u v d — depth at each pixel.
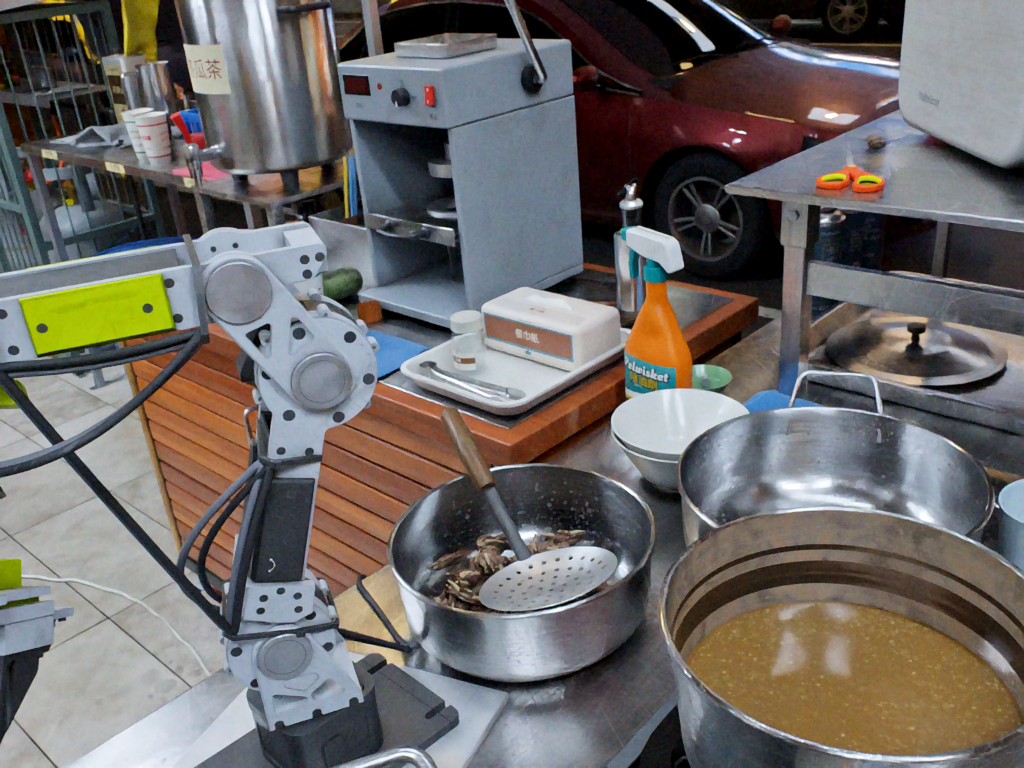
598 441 1.326
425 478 1.463
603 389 1.384
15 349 0.601
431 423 1.362
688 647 0.724
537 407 1.345
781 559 0.759
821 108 4.437
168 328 0.624
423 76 1.457
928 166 1.205
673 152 4.896
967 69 1.172
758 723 0.555
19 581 0.699
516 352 1.485
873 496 1.121
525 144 1.597
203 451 1.993
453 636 0.892
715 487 1.126
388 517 1.582
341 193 6.667
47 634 0.688
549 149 1.642
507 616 0.855
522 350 1.473
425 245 1.812
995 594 0.679
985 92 1.134
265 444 0.703
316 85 1.914
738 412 1.215
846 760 0.532
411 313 1.650
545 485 1.094
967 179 1.139
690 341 1.521
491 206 1.575
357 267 1.868
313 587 0.735
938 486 1.057
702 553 0.722
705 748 0.623
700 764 0.642
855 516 0.740
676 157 5.011
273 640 0.737
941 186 1.122
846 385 1.389
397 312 1.677
